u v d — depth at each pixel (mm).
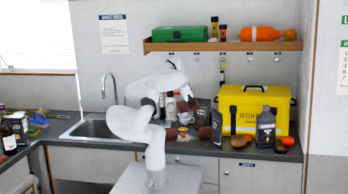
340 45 1591
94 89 2575
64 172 2197
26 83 2706
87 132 2483
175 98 2438
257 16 2146
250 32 2022
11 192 1891
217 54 2276
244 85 2184
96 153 2095
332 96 1665
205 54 2295
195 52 2307
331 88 1656
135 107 2535
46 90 2680
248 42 1968
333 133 1716
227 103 2025
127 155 2045
